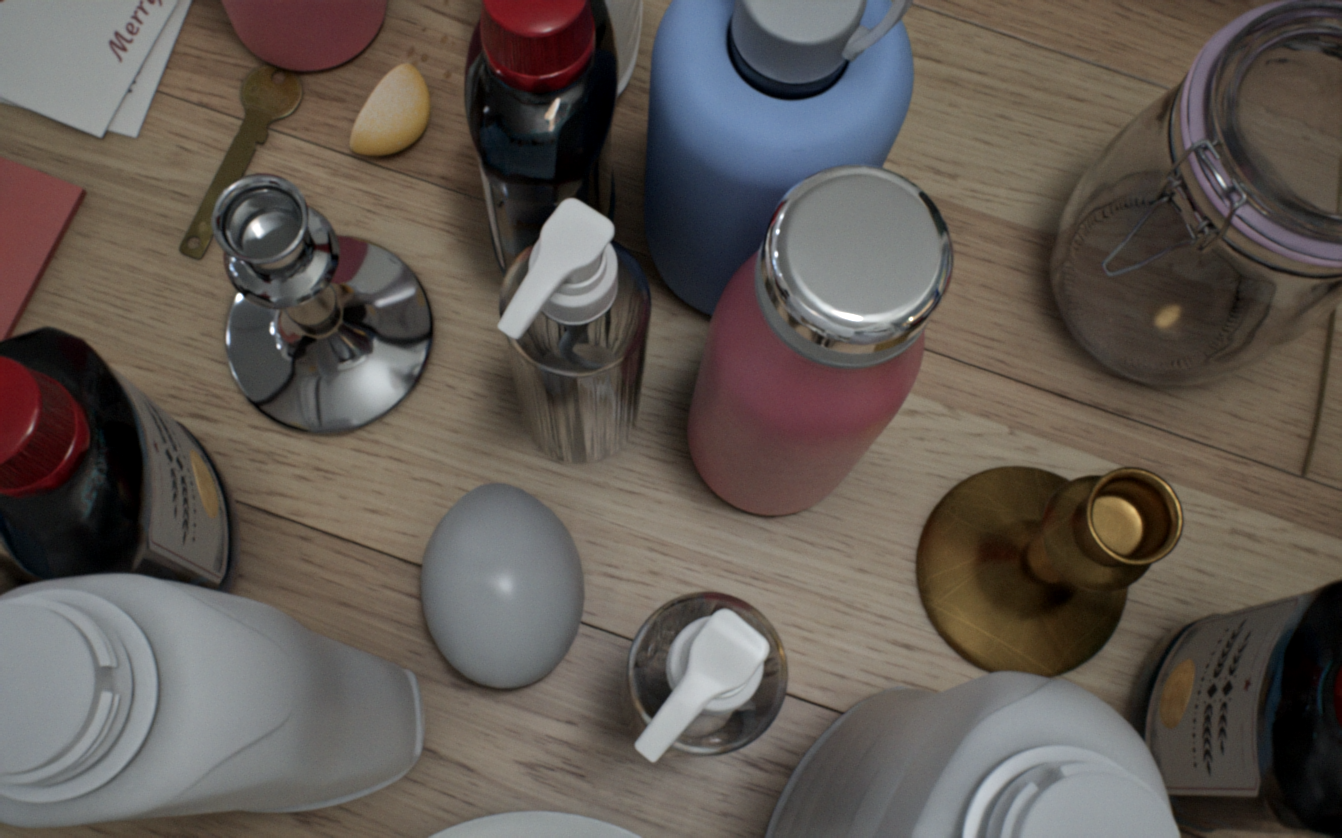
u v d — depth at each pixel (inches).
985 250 24.57
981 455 23.62
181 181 24.26
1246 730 18.16
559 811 21.85
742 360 17.33
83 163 24.26
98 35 24.76
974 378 23.96
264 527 22.78
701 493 23.24
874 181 15.35
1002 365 24.04
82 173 24.22
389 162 24.51
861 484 23.40
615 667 22.45
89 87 24.50
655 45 18.43
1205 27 25.91
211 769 12.60
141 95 24.57
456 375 23.58
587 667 22.43
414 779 21.87
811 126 17.67
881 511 23.30
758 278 15.91
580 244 16.20
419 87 24.11
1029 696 13.09
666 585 22.83
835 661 22.63
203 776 12.56
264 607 14.05
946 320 24.21
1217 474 23.71
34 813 12.04
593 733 22.17
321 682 15.13
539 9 17.06
